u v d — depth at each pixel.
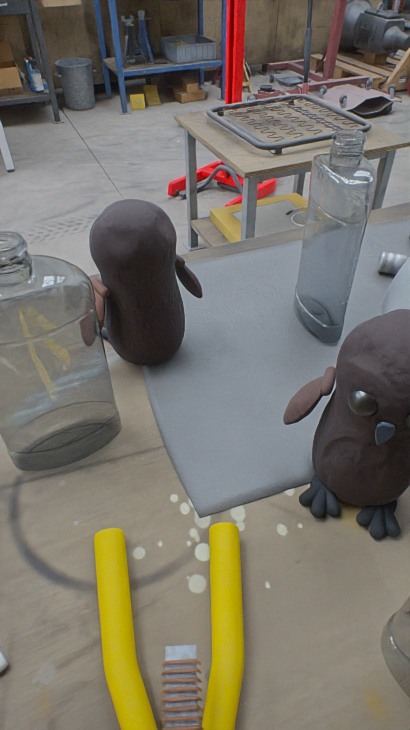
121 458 0.387
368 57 4.477
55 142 3.456
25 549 0.333
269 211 2.189
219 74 4.514
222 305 0.532
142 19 3.843
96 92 4.363
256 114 1.974
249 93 4.312
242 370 0.457
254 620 0.298
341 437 0.309
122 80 3.754
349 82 4.054
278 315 0.517
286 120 1.915
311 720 0.261
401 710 0.264
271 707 0.266
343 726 0.259
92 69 3.974
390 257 0.557
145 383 0.448
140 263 0.376
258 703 0.267
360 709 0.265
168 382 0.446
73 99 3.931
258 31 4.473
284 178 2.958
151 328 0.423
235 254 0.609
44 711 0.265
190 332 0.498
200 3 4.063
